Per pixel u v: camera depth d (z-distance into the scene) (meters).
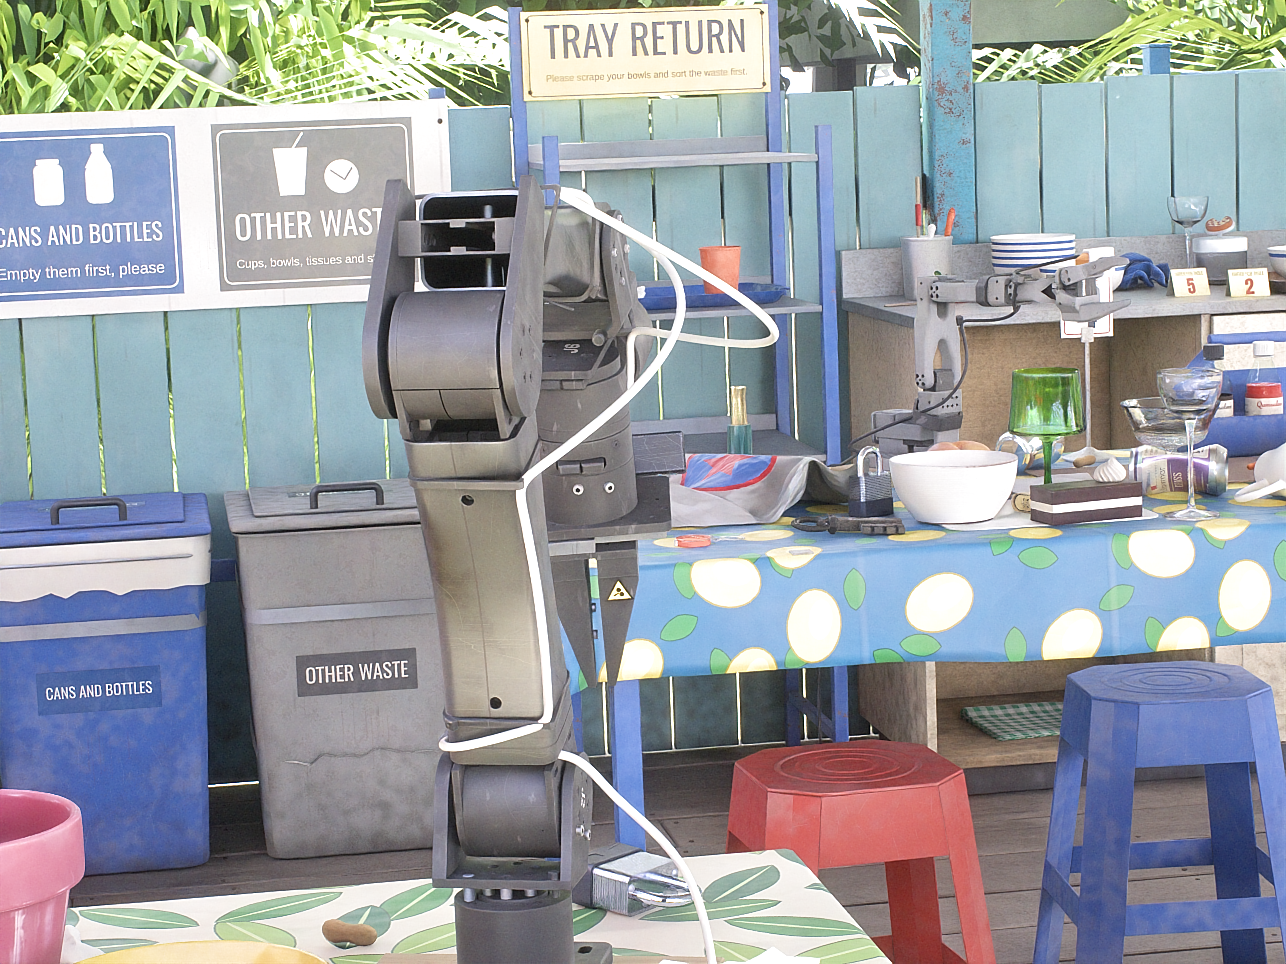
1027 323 4.841
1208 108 5.440
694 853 4.687
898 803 3.238
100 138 5.018
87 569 4.590
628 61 5.159
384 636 4.703
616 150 5.194
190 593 4.640
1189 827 4.728
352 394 5.229
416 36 11.934
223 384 5.187
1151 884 4.406
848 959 1.644
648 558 3.120
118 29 10.020
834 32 17.300
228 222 5.073
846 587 3.110
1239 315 4.904
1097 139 5.410
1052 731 5.090
